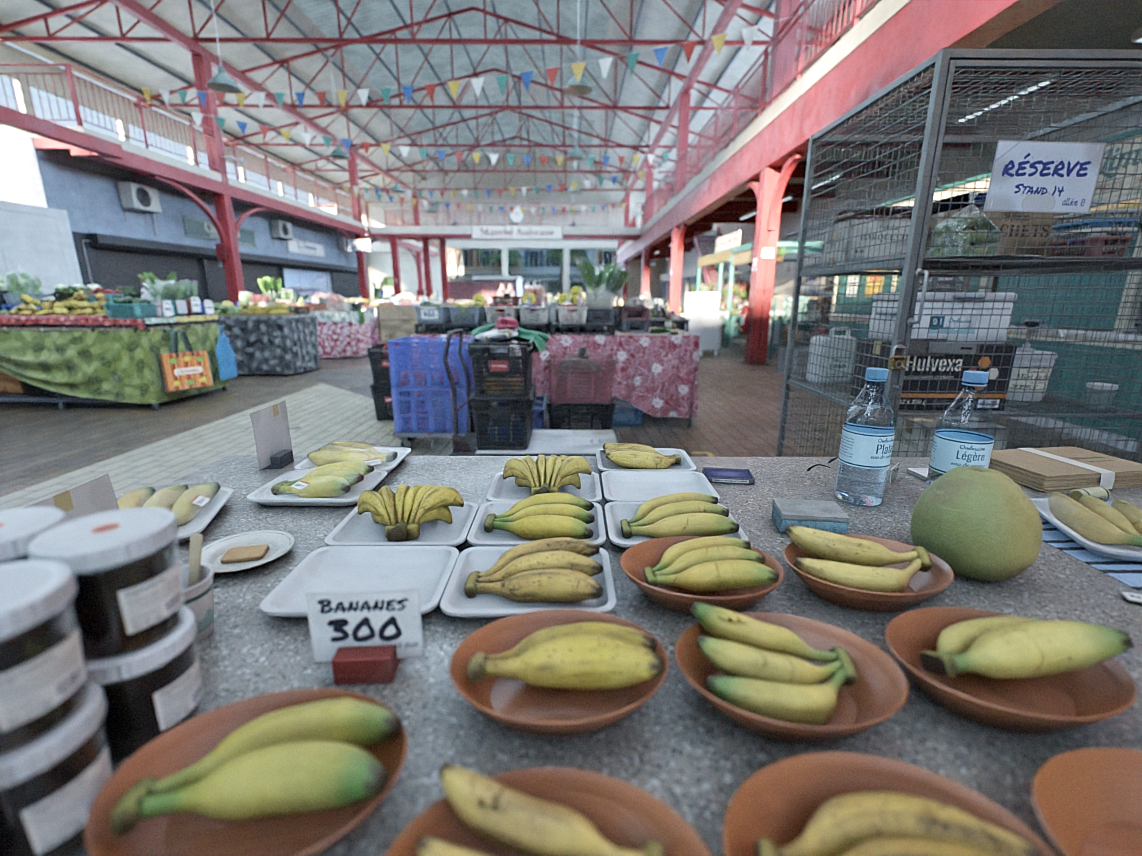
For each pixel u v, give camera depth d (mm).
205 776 357
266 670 510
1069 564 718
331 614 495
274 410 1108
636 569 660
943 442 863
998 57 1567
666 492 964
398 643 508
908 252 1715
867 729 443
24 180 10147
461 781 325
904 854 285
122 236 11990
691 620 591
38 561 347
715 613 499
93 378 5450
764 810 348
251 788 330
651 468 1053
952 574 612
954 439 847
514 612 571
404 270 36755
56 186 10449
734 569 594
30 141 9975
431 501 775
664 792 386
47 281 9917
